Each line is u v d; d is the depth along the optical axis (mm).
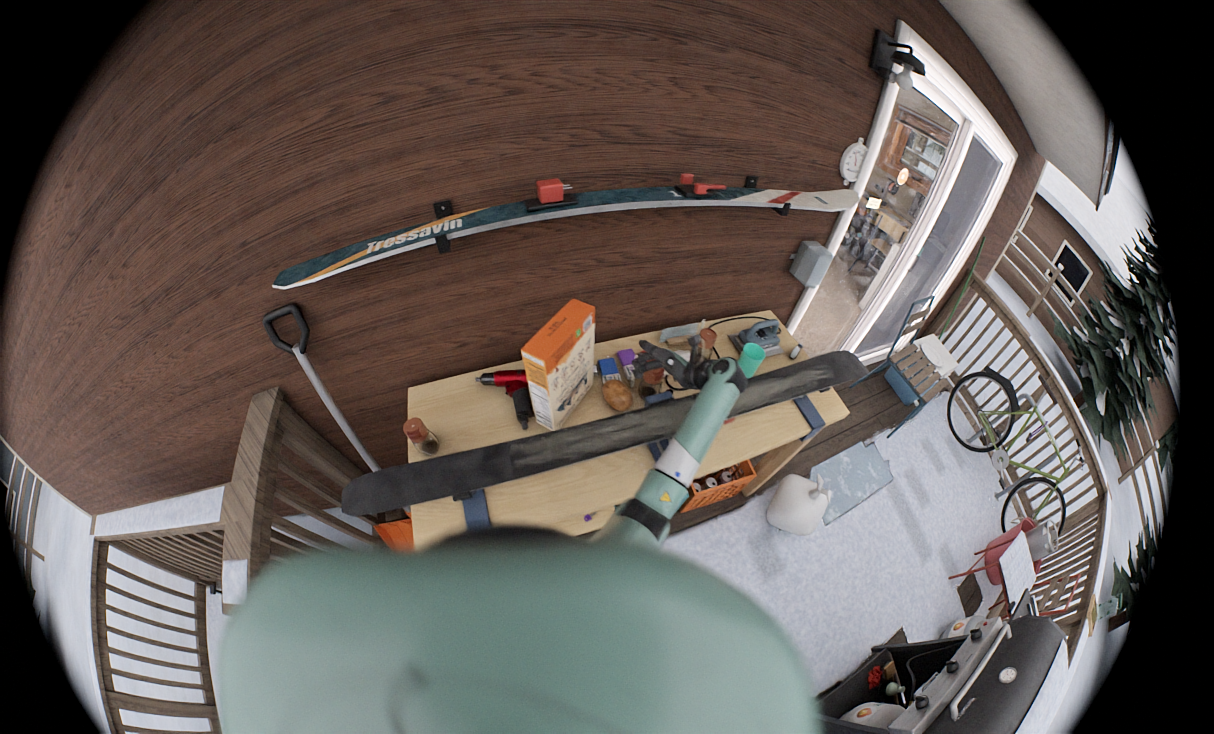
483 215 658
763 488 1711
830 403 1007
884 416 1967
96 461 548
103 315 323
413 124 507
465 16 360
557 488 856
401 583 74
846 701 890
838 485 1687
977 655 418
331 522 1058
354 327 839
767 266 1128
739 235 982
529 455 764
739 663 63
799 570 1425
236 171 389
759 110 640
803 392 867
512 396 987
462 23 370
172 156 255
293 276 571
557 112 579
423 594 73
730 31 458
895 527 1488
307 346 818
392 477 724
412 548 89
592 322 832
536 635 69
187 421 778
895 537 1452
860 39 424
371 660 61
